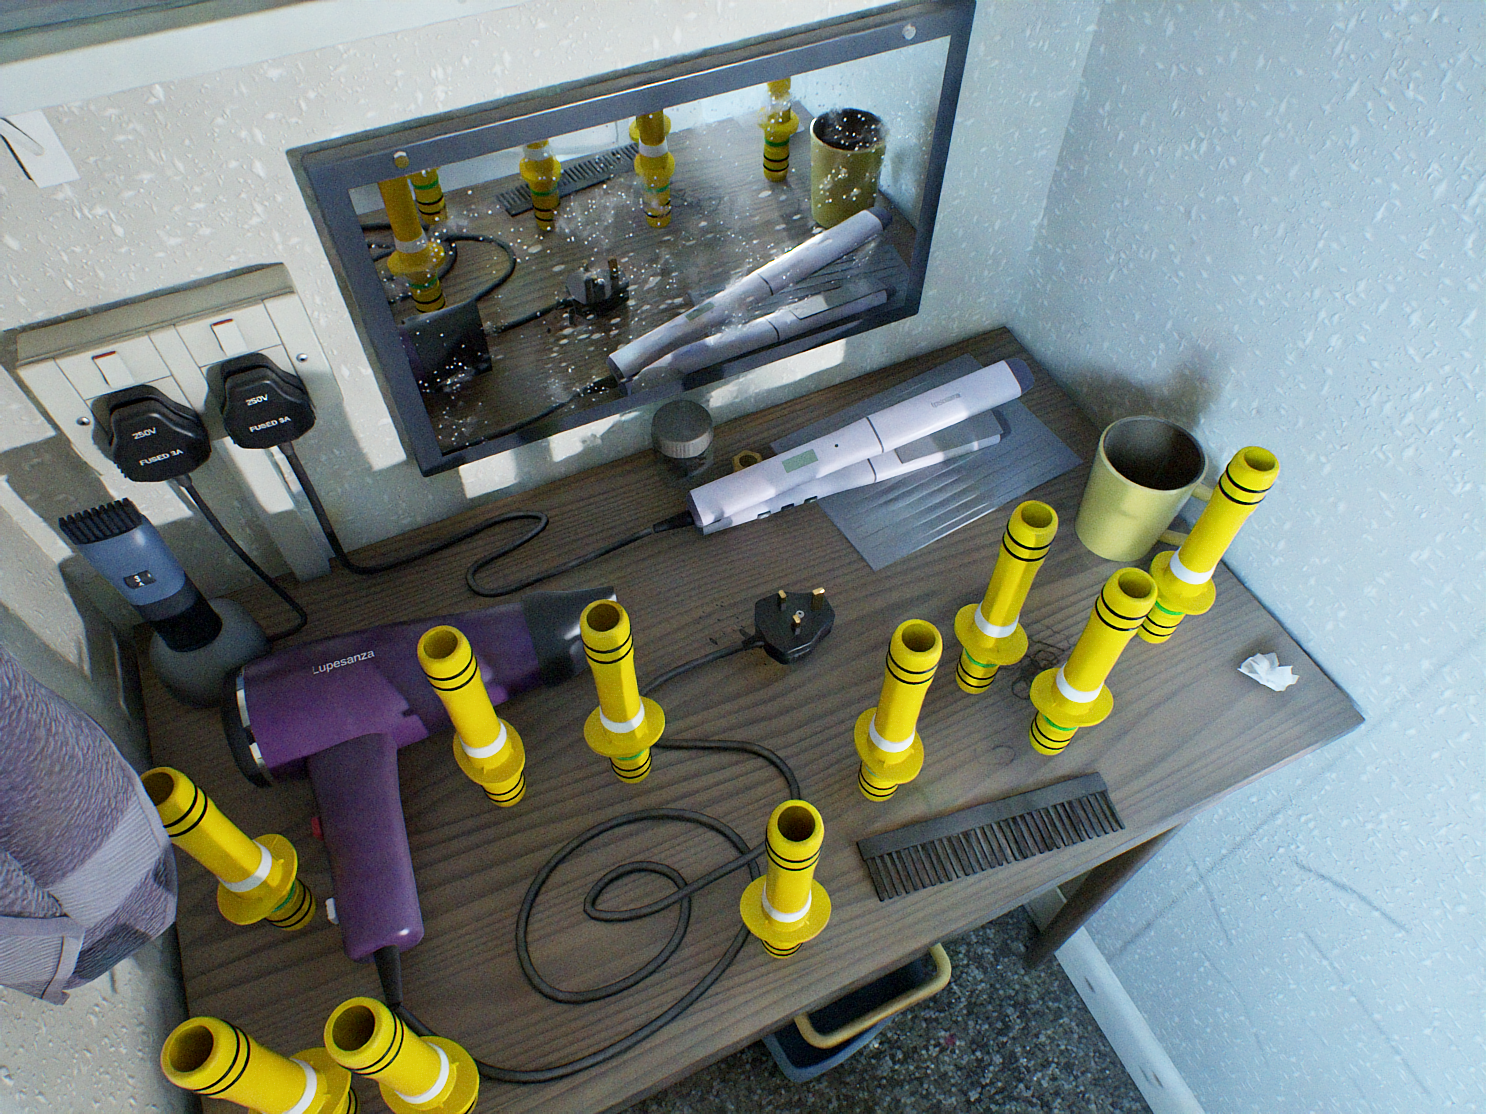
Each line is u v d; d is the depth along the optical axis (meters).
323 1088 0.504
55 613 0.648
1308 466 0.683
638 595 0.756
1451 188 0.534
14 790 0.353
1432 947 0.733
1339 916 0.812
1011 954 1.319
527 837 0.648
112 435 0.576
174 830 0.478
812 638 0.708
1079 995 1.290
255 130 0.529
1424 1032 0.771
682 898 0.615
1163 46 0.672
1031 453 0.833
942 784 0.669
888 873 0.635
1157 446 0.751
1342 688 0.724
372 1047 0.407
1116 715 0.699
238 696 0.613
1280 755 0.682
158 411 0.565
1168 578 0.679
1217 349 0.720
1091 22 0.716
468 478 0.787
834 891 0.628
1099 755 0.681
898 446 0.772
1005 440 0.842
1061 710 0.628
